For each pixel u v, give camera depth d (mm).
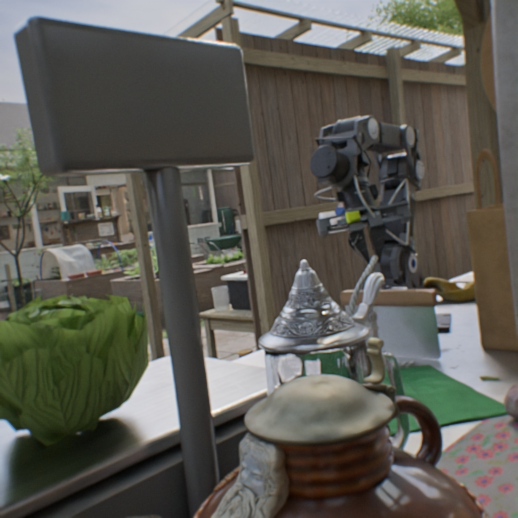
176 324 461
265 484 297
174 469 481
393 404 324
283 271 3488
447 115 4971
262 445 301
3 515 410
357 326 473
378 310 1008
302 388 320
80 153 401
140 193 3979
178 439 502
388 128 1131
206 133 473
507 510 521
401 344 993
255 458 301
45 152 400
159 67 445
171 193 454
